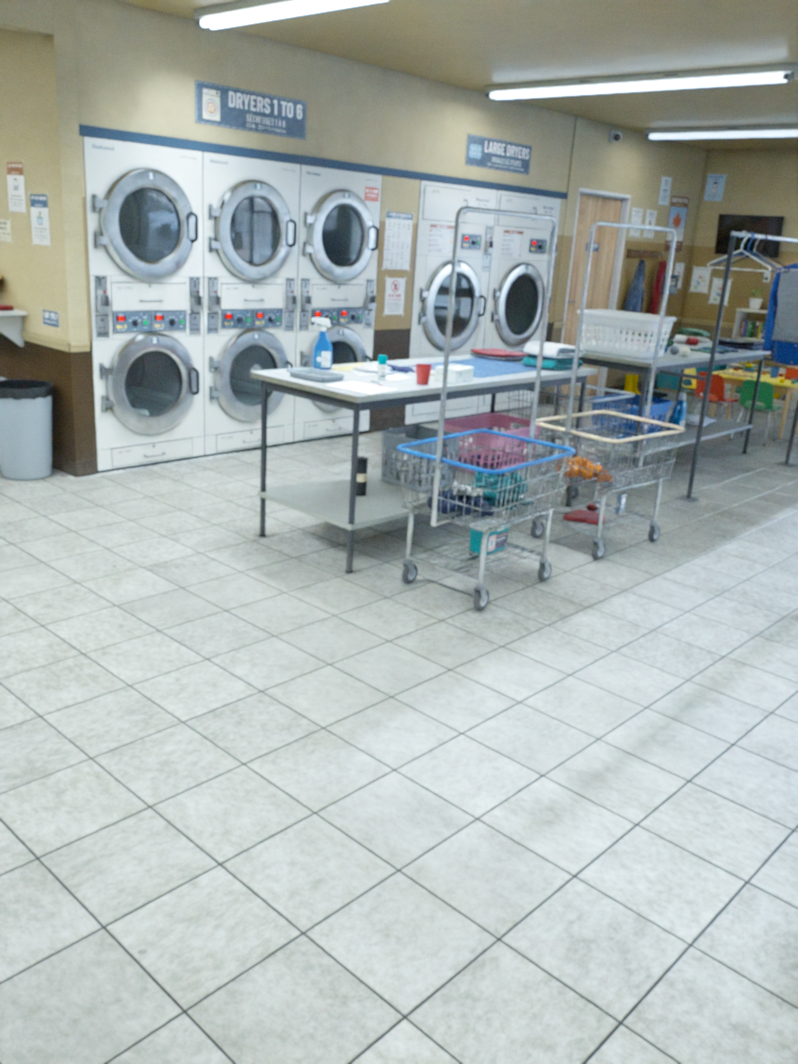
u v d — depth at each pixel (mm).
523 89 6738
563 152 8287
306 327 6595
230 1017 1854
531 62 5955
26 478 5436
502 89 6856
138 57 5178
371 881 2269
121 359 5538
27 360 5731
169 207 5885
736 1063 1825
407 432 5100
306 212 6293
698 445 5870
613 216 9281
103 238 5259
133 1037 1794
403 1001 1920
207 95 5550
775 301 6684
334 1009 1889
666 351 6439
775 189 9752
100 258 5315
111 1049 1765
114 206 5249
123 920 2091
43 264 5351
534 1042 1842
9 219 5537
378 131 6620
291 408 6694
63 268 5198
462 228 7541
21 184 5348
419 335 7502
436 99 6957
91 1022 1821
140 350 5615
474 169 7477
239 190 5832
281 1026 1841
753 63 5538
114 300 5444
